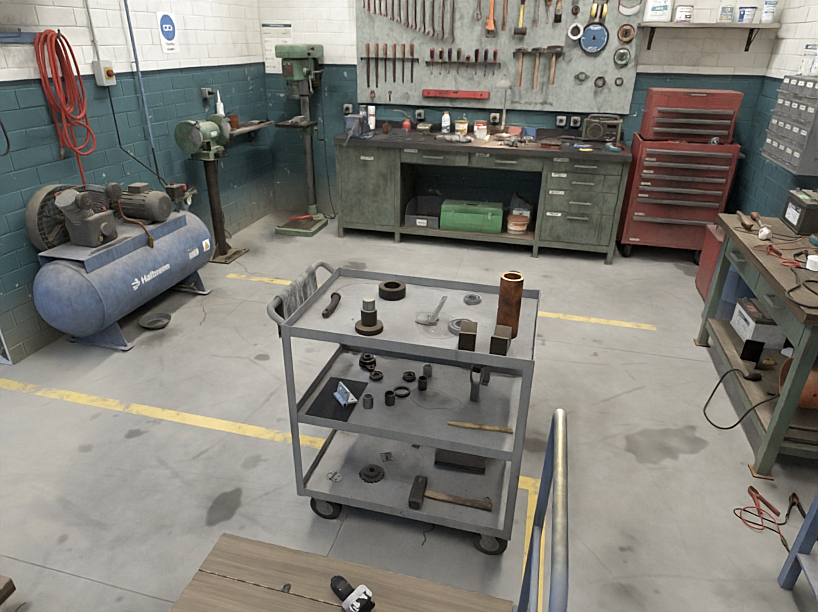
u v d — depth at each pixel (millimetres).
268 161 5529
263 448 2455
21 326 3055
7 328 2975
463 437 1798
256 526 2064
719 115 4132
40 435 2512
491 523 1902
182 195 3714
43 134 3043
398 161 4611
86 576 1864
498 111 4862
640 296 3973
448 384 2072
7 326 2973
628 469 2367
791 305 2086
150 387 2865
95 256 2943
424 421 1870
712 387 2938
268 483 2263
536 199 5105
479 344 1680
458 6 4561
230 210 4962
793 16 3861
